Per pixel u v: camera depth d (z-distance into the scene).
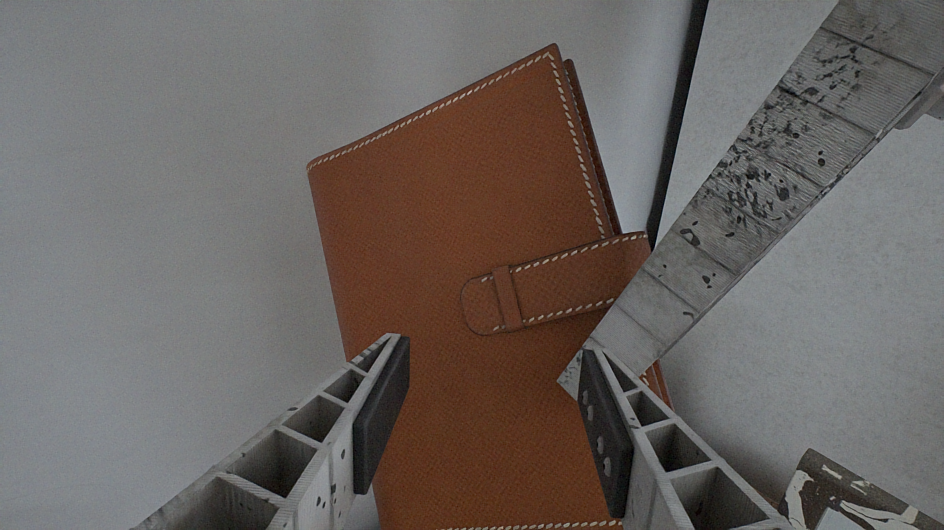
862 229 0.365
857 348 0.390
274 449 0.062
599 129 0.399
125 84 0.182
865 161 0.352
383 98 0.256
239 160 0.219
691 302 0.093
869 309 0.376
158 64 0.187
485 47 0.289
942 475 0.370
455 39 0.273
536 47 0.318
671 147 0.495
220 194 0.219
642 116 0.436
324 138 0.242
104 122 0.182
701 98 0.427
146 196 0.200
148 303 0.215
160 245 0.210
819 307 0.402
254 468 0.058
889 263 0.358
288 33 0.214
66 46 0.167
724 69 0.407
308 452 0.059
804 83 0.079
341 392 0.078
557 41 0.329
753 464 0.488
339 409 0.068
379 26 0.241
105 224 0.194
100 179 0.187
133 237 0.202
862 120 0.075
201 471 0.263
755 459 0.485
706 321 0.484
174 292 0.220
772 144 0.082
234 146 0.215
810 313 0.409
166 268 0.215
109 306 0.205
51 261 0.186
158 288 0.215
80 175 0.183
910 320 0.358
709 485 0.058
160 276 0.214
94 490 0.228
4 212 0.172
